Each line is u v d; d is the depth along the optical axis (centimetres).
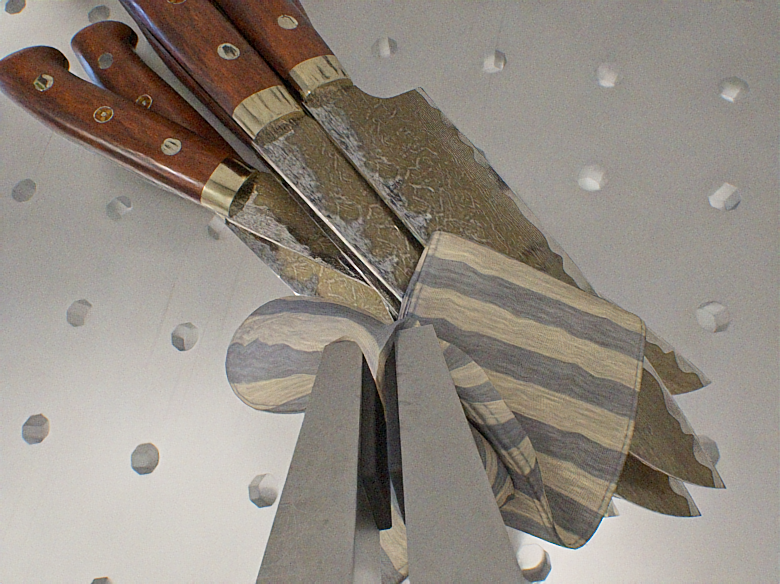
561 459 16.4
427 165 20.4
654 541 19.2
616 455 16.0
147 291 24.1
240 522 21.0
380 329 9.4
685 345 20.9
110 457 22.3
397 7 26.6
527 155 23.7
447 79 25.2
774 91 23.2
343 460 7.0
